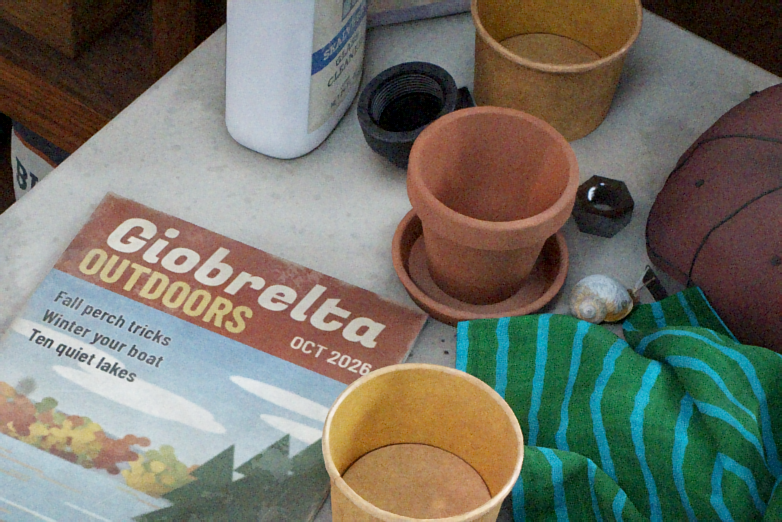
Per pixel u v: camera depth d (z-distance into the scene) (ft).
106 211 3.929
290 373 3.716
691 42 4.244
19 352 3.734
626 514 3.433
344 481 3.559
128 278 3.836
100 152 4.051
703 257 3.653
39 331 3.762
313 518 3.560
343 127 4.096
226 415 3.661
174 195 3.988
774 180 3.659
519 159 3.778
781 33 6.025
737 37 6.138
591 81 3.941
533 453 3.499
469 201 3.857
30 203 3.973
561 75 3.909
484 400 3.460
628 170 4.039
